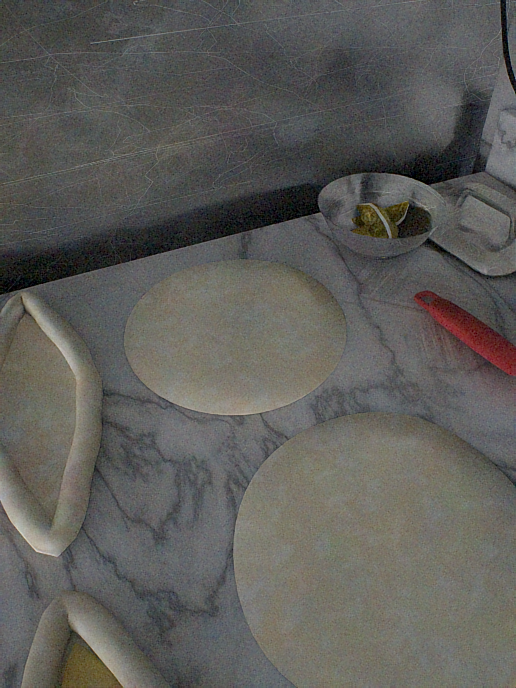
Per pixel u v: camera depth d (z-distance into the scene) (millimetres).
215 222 728
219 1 558
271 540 402
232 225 742
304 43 622
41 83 540
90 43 535
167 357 540
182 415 491
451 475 438
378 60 672
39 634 346
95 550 402
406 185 688
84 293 620
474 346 526
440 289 612
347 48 646
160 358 539
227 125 648
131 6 529
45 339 561
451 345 548
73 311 598
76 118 575
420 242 618
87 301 609
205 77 601
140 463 456
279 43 610
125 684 327
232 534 409
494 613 361
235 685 337
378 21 640
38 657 336
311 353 540
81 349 530
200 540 406
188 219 709
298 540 402
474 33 702
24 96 541
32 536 395
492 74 755
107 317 589
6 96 535
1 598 378
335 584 378
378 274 634
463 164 843
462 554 391
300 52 626
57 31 517
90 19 522
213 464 454
